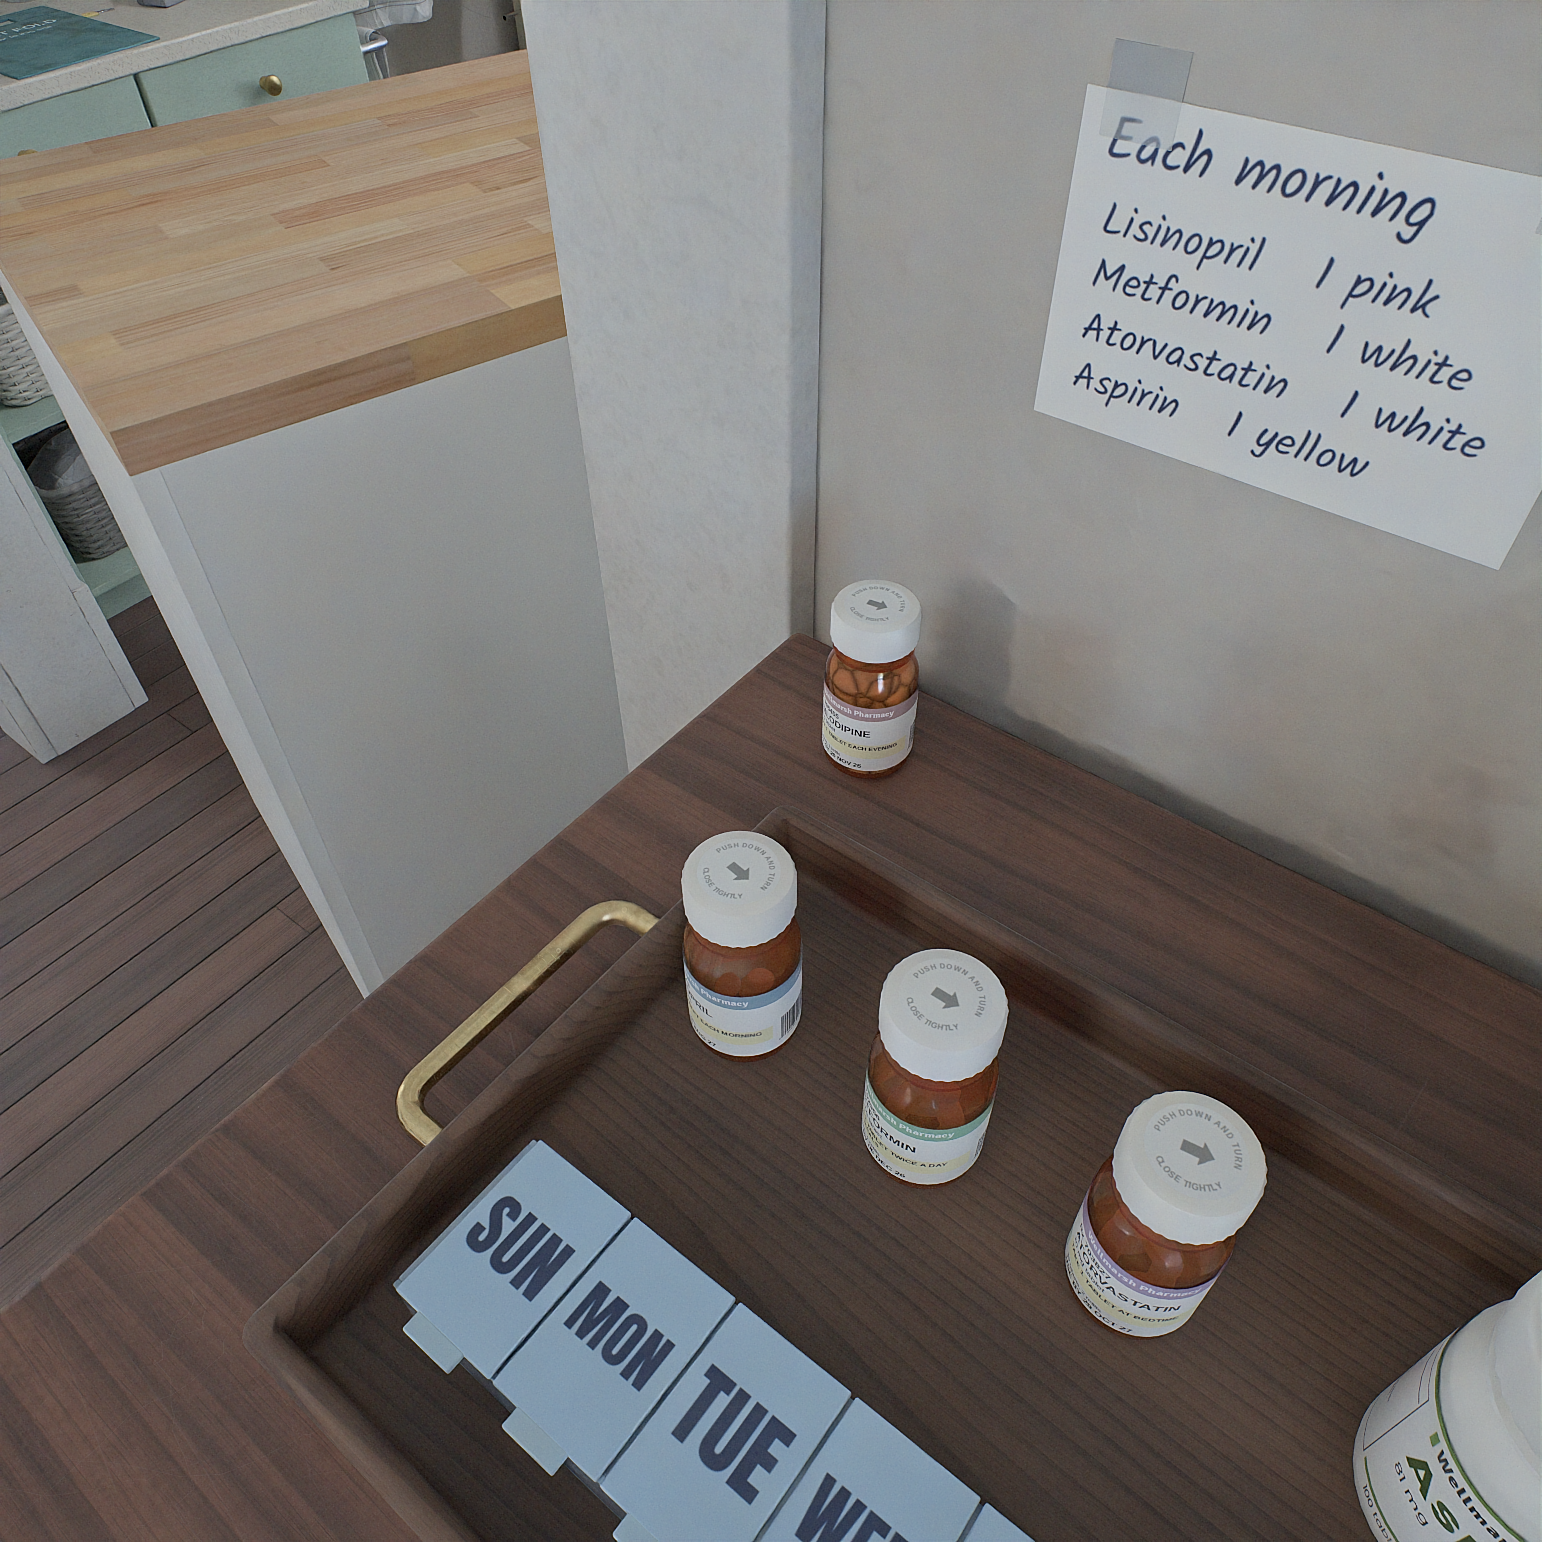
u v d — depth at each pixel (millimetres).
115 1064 1552
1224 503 380
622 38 396
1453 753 381
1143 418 379
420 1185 311
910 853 423
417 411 1001
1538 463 315
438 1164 315
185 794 1885
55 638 1854
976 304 394
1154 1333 296
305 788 1168
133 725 1997
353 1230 301
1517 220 287
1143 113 325
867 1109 322
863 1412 266
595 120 424
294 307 1003
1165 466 385
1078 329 375
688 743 464
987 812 437
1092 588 432
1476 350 309
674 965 375
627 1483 257
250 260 1070
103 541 2134
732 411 466
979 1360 300
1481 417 317
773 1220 326
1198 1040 336
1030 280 377
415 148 1261
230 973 1648
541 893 413
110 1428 298
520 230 1108
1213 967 388
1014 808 438
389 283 1033
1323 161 305
